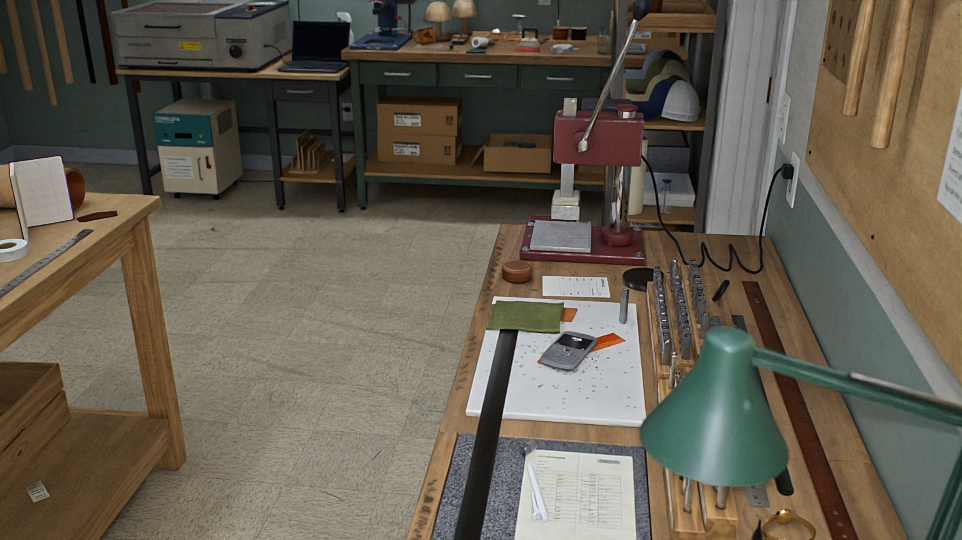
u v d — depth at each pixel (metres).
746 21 3.080
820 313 1.781
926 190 1.207
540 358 1.656
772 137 2.276
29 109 5.819
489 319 1.828
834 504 1.309
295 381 3.370
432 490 1.343
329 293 4.078
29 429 2.551
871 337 1.461
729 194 3.336
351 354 3.560
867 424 1.458
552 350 1.678
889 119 1.272
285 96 4.810
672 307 1.773
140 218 2.473
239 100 5.610
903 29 1.224
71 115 5.798
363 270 4.315
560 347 1.689
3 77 5.751
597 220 4.941
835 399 1.578
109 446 2.644
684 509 1.222
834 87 1.696
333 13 5.313
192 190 5.176
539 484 1.356
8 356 3.543
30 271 2.080
